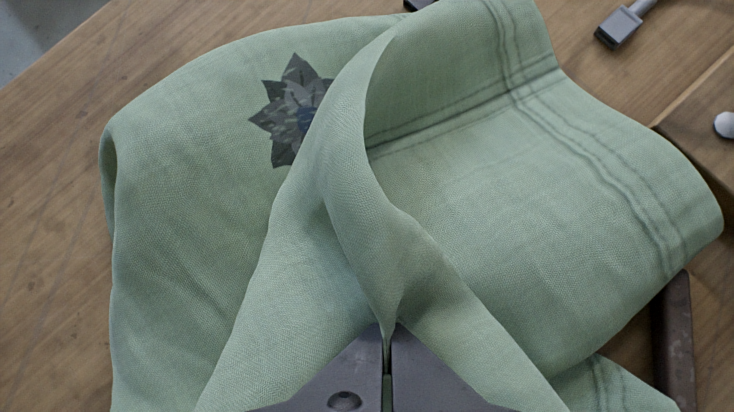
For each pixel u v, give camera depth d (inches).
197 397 5.52
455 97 6.32
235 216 5.57
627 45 6.73
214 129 5.40
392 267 4.34
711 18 6.72
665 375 5.52
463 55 6.04
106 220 6.52
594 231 5.24
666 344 5.55
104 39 7.35
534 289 5.30
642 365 5.89
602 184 5.37
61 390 6.33
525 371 5.09
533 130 6.12
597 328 5.33
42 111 7.18
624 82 6.62
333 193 4.38
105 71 7.24
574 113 6.15
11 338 6.52
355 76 4.73
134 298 5.39
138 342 5.44
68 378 6.36
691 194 5.22
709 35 6.67
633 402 5.50
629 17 6.59
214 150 5.39
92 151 6.99
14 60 48.34
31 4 49.53
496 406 3.33
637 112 6.53
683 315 5.56
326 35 6.13
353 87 4.62
